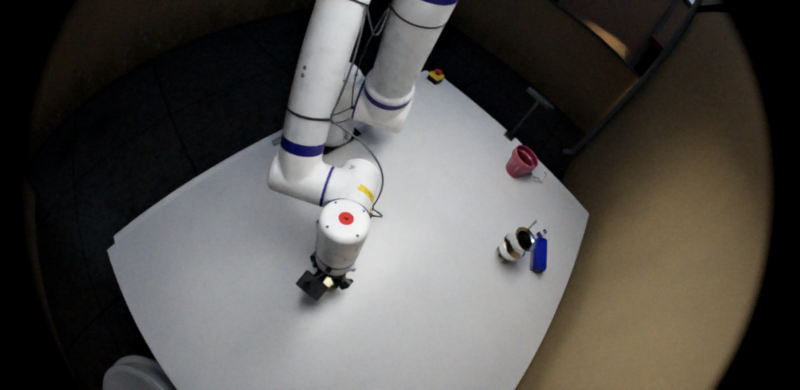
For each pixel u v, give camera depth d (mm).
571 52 3406
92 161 1278
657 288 583
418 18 484
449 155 1230
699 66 883
